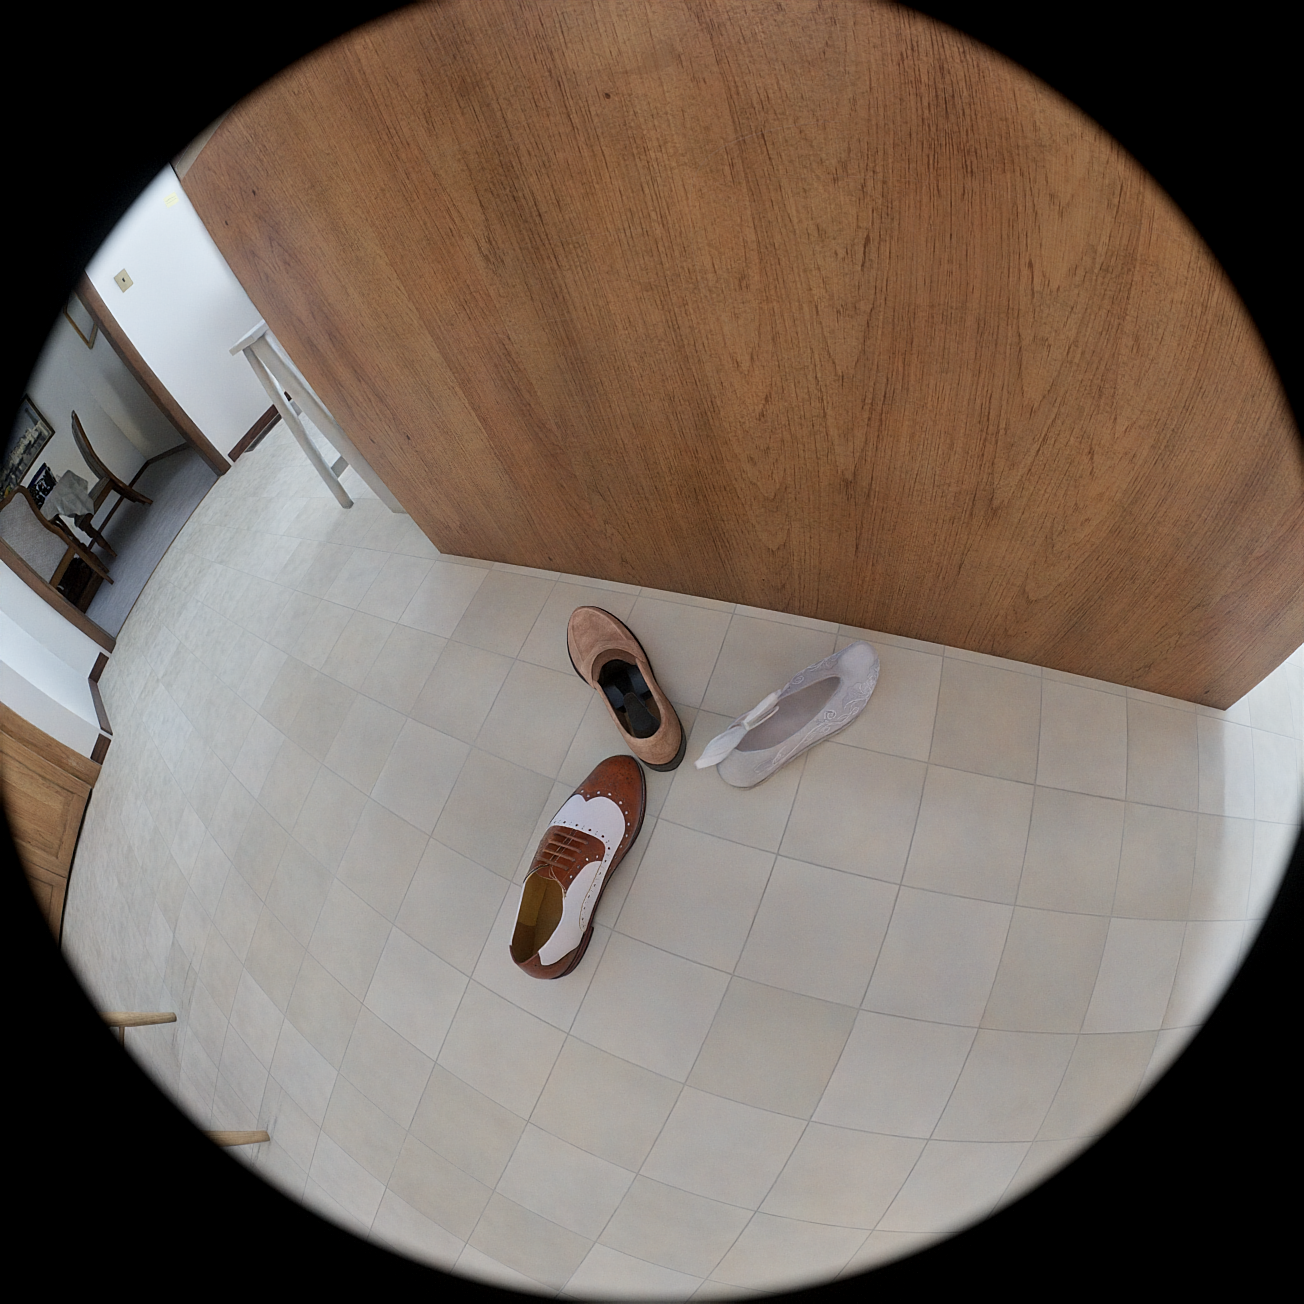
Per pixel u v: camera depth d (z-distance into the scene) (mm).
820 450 448
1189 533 294
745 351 385
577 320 410
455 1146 398
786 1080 401
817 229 268
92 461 1895
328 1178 345
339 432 900
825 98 177
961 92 134
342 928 604
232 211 318
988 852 477
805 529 551
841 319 325
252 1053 485
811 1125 361
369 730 787
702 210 283
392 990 541
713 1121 389
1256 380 146
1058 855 443
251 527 1378
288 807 744
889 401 371
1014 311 251
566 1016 494
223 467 1842
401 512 1093
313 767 776
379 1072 469
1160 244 137
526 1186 357
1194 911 318
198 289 1348
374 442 698
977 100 134
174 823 798
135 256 932
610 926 547
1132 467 289
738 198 266
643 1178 354
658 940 526
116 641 1452
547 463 614
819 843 543
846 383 374
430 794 696
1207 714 435
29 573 936
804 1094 386
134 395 2341
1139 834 410
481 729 735
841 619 673
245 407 1864
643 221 305
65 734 883
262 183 286
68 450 2569
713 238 302
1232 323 134
